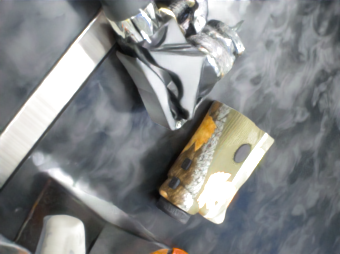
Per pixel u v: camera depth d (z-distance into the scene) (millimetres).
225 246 726
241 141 617
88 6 515
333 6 695
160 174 627
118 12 497
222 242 720
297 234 804
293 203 775
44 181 549
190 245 690
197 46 559
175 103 554
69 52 520
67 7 504
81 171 569
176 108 563
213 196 622
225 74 580
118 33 515
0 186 524
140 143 598
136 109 582
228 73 634
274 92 684
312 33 689
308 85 714
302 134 738
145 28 508
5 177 524
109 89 557
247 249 753
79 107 545
